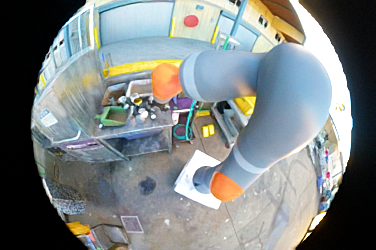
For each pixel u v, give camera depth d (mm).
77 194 461
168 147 1247
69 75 201
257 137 122
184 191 585
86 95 452
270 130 90
